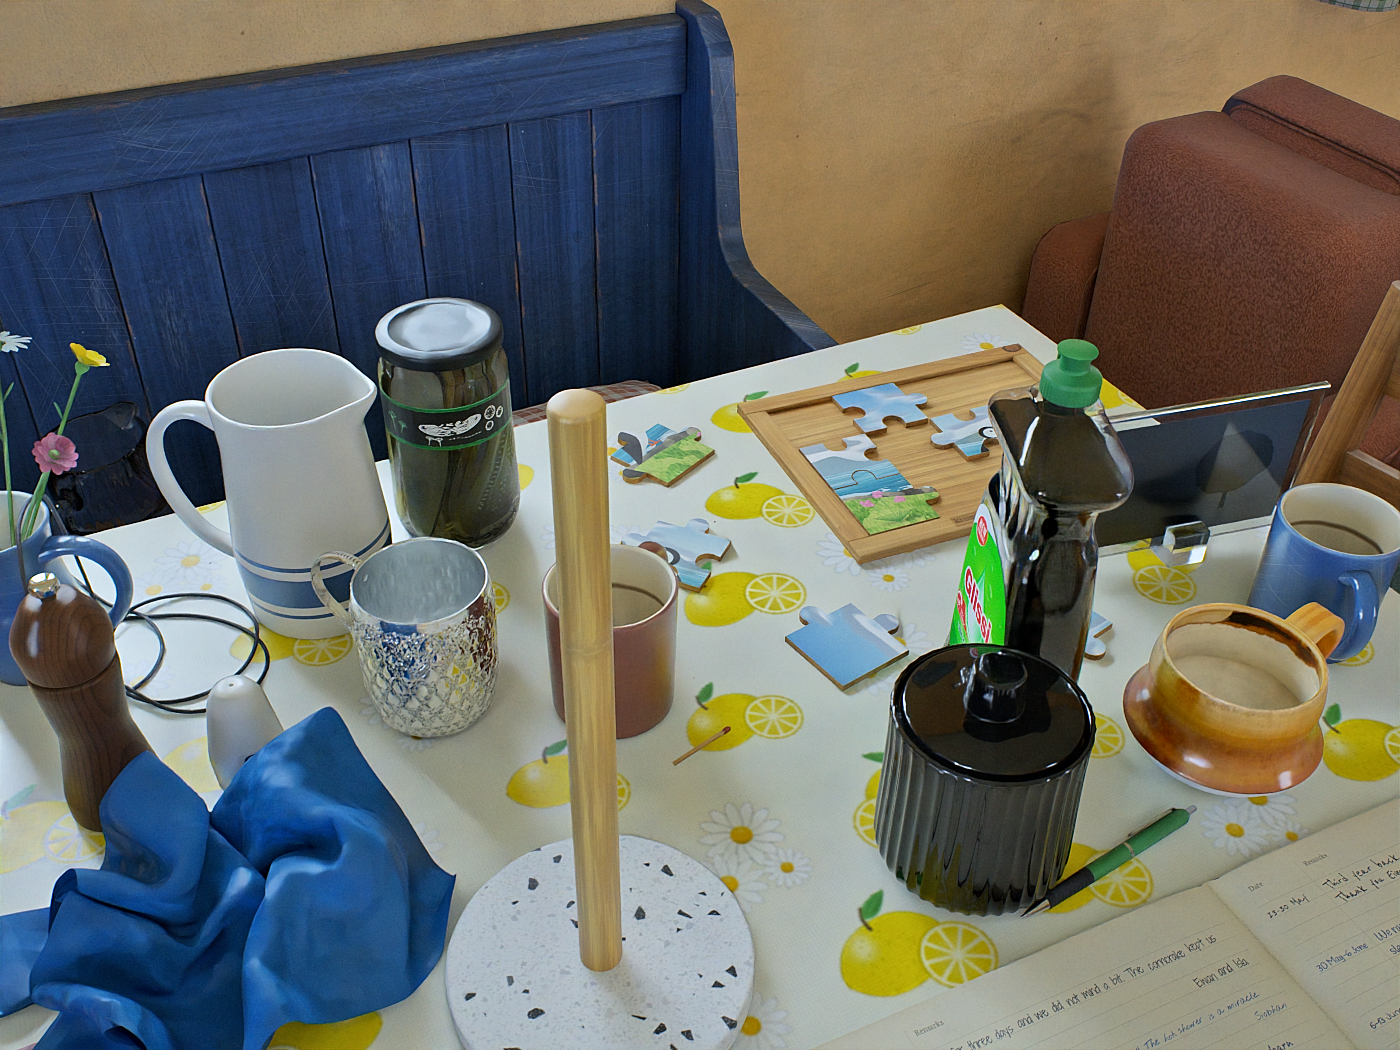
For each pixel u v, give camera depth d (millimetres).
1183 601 972
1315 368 1497
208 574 975
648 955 715
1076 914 760
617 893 676
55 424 1407
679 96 1525
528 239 1538
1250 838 805
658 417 1145
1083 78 1810
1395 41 2049
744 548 1010
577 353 1656
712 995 697
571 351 1650
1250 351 1550
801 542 1017
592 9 1447
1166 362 1677
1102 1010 702
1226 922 749
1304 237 1448
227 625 933
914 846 732
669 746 854
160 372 1427
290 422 920
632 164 1546
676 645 926
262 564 882
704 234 1568
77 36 1239
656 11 1481
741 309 1533
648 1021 684
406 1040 692
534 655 916
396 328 923
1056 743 698
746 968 710
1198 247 1580
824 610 957
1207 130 1613
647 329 1684
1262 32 1913
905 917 756
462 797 818
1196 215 1570
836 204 1739
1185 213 1584
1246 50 1918
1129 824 811
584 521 528
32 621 706
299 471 842
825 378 1199
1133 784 836
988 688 697
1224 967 724
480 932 724
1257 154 1559
